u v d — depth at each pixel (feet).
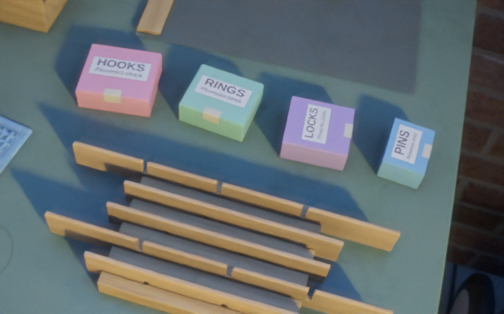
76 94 2.121
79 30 2.348
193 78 2.272
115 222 1.927
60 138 2.104
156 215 1.852
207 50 2.343
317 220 1.933
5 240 1.906
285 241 1.916
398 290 1.925
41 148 2.079
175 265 1.847
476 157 3.821
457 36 2.487
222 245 1.864
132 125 2.152
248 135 2.167
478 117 3.552
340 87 2.304
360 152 2.168
